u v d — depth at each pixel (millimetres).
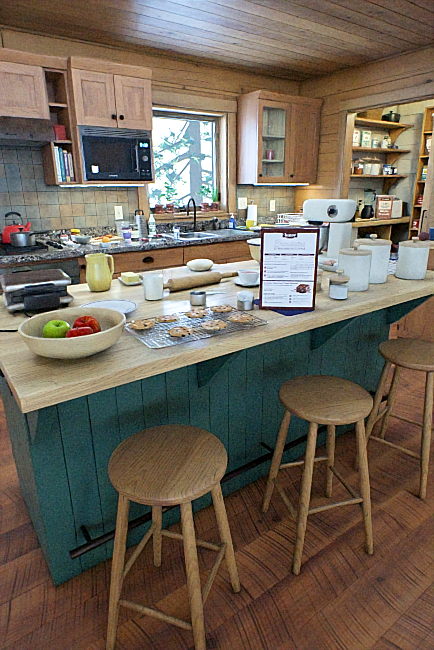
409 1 2556
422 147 5127
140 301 1580
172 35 3084
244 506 1790
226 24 2887
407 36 3158
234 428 1766
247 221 4238
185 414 1583
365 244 1783
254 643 1252
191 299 1516
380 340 2282
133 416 1444
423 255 1849
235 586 1396
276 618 1324
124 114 3082
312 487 1898
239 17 2770
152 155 3305
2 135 2628
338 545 1590
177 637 1271
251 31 3022
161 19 2793
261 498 1834
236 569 1377
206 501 1779
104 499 1461
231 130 4111
